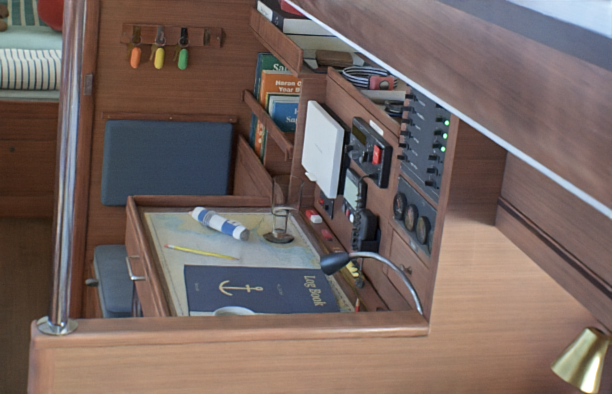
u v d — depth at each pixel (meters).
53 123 4.486
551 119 0.511
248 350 1.525
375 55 0.822
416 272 2.057
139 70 3.129
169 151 3.167
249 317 1.542
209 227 2.503
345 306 2.180
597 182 0.480
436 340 1.602
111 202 3.162
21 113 4.441
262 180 2.936
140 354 1.483
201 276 2.199
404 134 2.112
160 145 3.155
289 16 2.887
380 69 2.663
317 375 1.565
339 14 0.878
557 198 1.398
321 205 2.657
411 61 0.709
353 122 2.390
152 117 3.157
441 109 1.962
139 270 2.361
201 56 3.166
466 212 1.558
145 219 2.528
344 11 0.862
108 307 2.817
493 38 0.570
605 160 0.464
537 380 1.669
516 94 0.548
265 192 2.899
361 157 2.319
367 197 2.341
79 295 3.250
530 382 1.666
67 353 1.455
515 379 1.657
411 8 0.697
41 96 4.479
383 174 2.210
